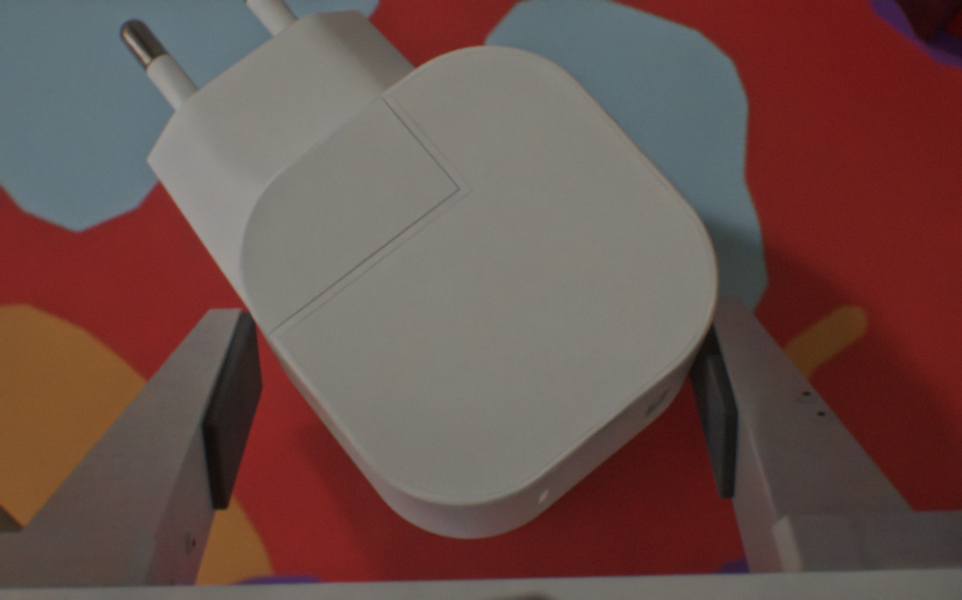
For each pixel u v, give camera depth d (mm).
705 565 214
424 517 200
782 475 163
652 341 191
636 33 241
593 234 196
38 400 223
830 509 156
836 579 132
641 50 240
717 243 229
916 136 234
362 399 189
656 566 214
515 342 191
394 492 192
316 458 220
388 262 195
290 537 216
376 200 198
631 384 189
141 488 165
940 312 225
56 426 222
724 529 215
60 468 220
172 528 164
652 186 198
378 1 243
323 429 221
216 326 204
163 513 161
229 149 208
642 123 236
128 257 230
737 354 191
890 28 240
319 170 199
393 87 203
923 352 223
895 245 228
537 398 189
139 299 228
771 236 229
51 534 153
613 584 133
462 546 215
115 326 227
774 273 227
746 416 175
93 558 149
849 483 161
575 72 239
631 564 214
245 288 194
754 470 168
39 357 225
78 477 168
